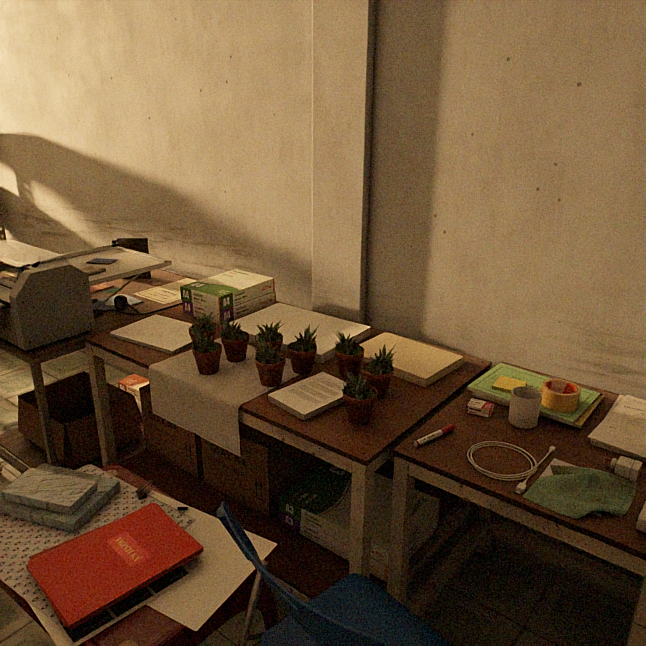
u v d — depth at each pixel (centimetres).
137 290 263.7
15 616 189.2
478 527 205.2
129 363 195.2
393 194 205.9
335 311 231.7
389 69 193.9
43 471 166.1
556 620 189.0
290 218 238.1
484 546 211.9
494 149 180.0
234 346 186.5
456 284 200.5
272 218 244.1
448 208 194.6
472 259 194.4
